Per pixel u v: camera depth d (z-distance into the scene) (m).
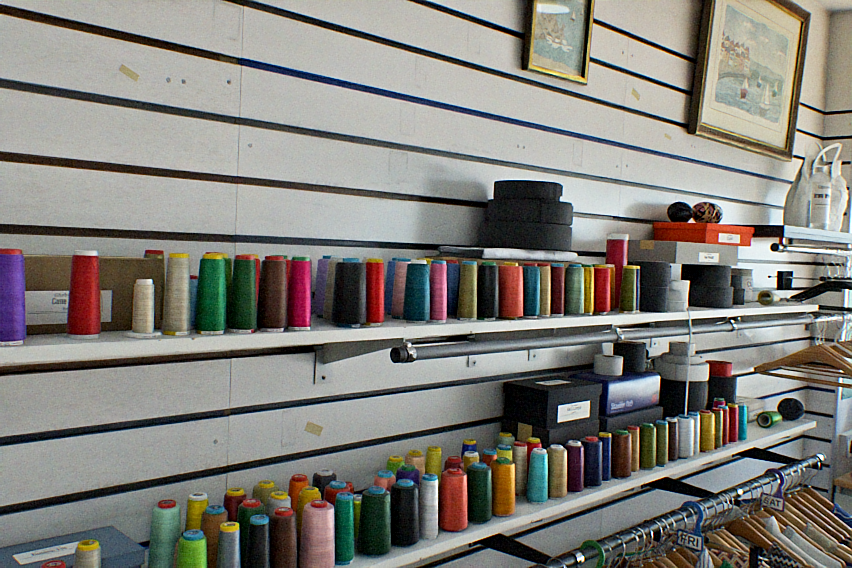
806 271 3.222
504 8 1.850
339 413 1.584
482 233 1.763
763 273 2.936
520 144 1.921
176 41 1.298
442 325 1.436
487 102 1.829
